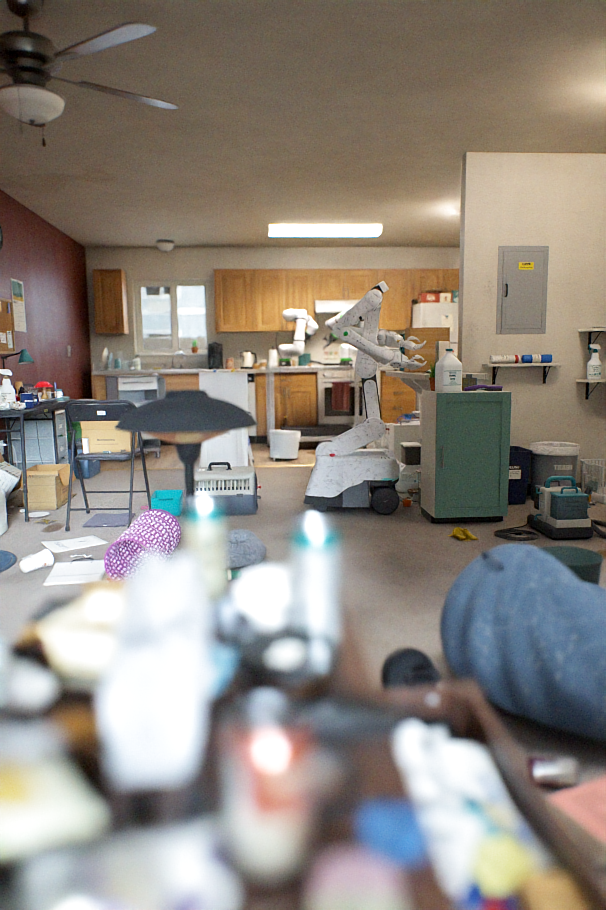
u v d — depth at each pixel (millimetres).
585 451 5057
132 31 2362
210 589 1055
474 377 4409
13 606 2871
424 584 3090
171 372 8057
